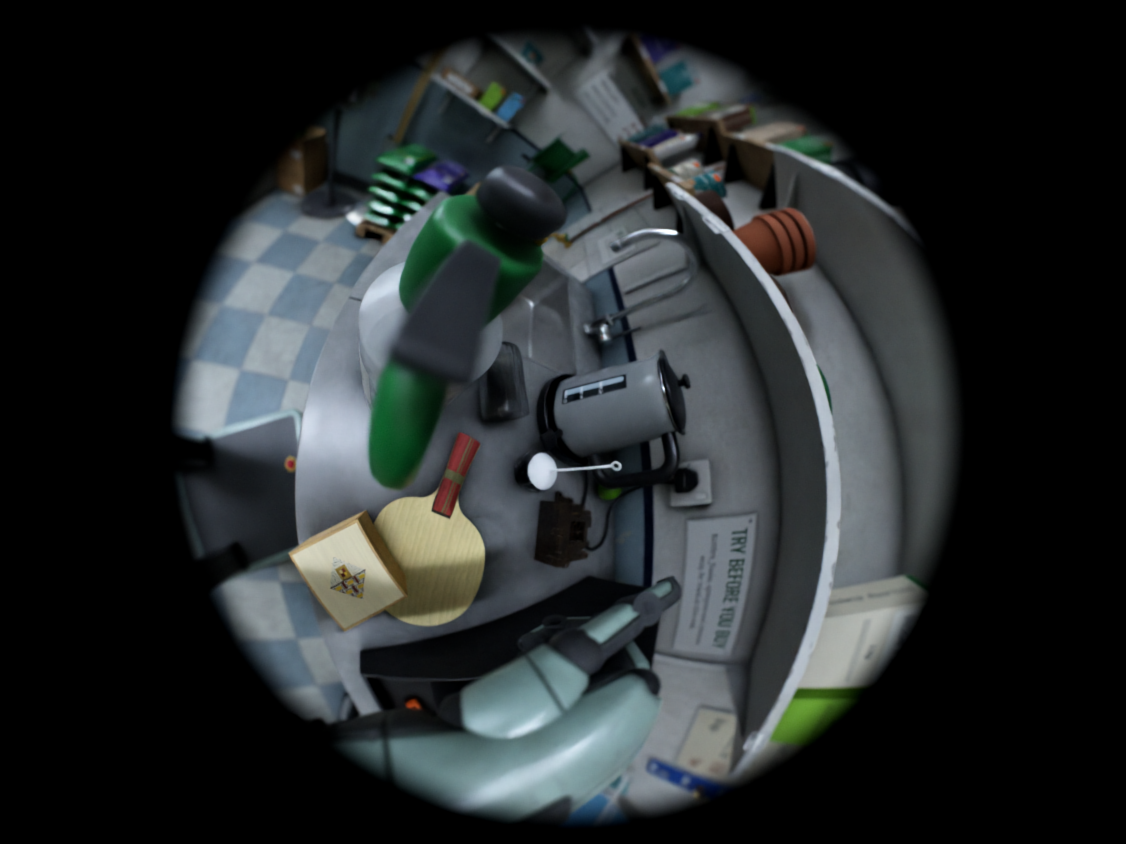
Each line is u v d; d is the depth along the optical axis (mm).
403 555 158
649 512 449
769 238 152
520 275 74
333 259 439
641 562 433
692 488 346
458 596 184
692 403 420
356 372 156
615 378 304
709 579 309
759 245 173
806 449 147
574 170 757
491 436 297
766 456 293
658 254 500
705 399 400
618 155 610
